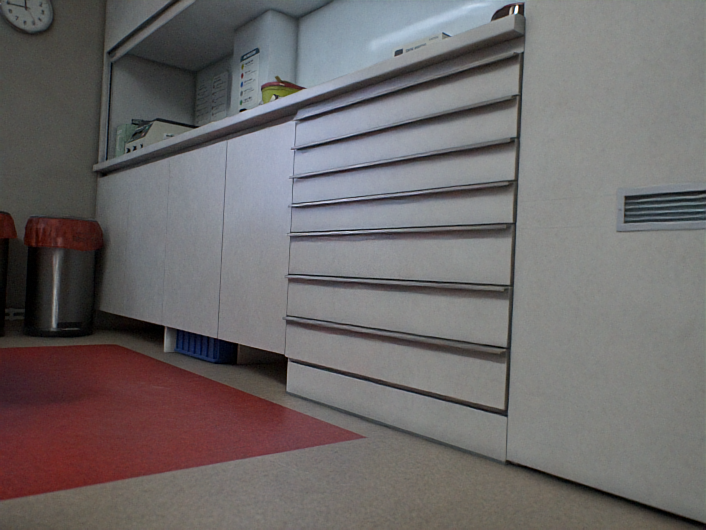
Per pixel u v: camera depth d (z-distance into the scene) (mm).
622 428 1135
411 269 1572
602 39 1200
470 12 2216
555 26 1283
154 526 936
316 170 1918
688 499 1042
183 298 2648
